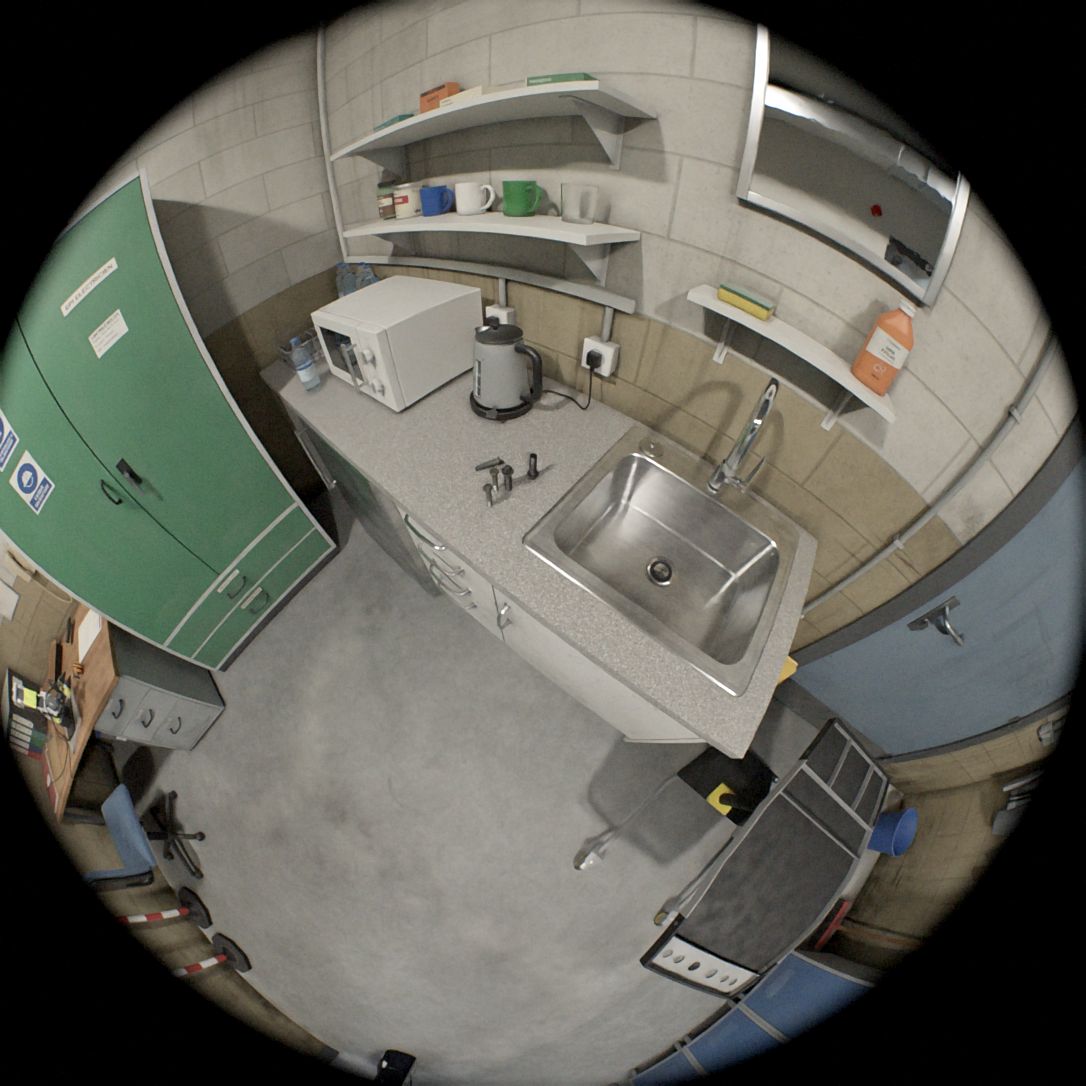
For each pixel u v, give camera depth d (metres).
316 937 0.605
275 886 0.726
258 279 0.863
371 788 1.105
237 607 1.211
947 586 0.425
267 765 1.077
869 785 0.491
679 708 0.526
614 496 0.945
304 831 0.939
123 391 0.425
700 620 0.786
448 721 1.289
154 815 0.639
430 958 0.657
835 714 1.028
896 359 0.296
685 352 0.670
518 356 0.769
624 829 0.997
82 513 0.413
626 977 0.595
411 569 1.376
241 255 0.721
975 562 0.330
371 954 0.617
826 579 0.762
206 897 0.504
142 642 0.818
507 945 0.735
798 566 0.675
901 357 0.286
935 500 0.393
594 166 0.430
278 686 1.291
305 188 0.701
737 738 0.489
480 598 1.043
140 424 0.530
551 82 0.236
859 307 0.327
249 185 0.501
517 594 0.637
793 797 0.531
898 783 0.849
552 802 1.122
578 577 0.653
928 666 0.553
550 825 1.068
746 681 0.541
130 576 0.661
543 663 1.114
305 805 1.011
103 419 0.395
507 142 0.450
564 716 1.315
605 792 1.141
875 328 0.299
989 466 0.236
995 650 0.299
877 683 0.768
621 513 0.949
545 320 0.852
